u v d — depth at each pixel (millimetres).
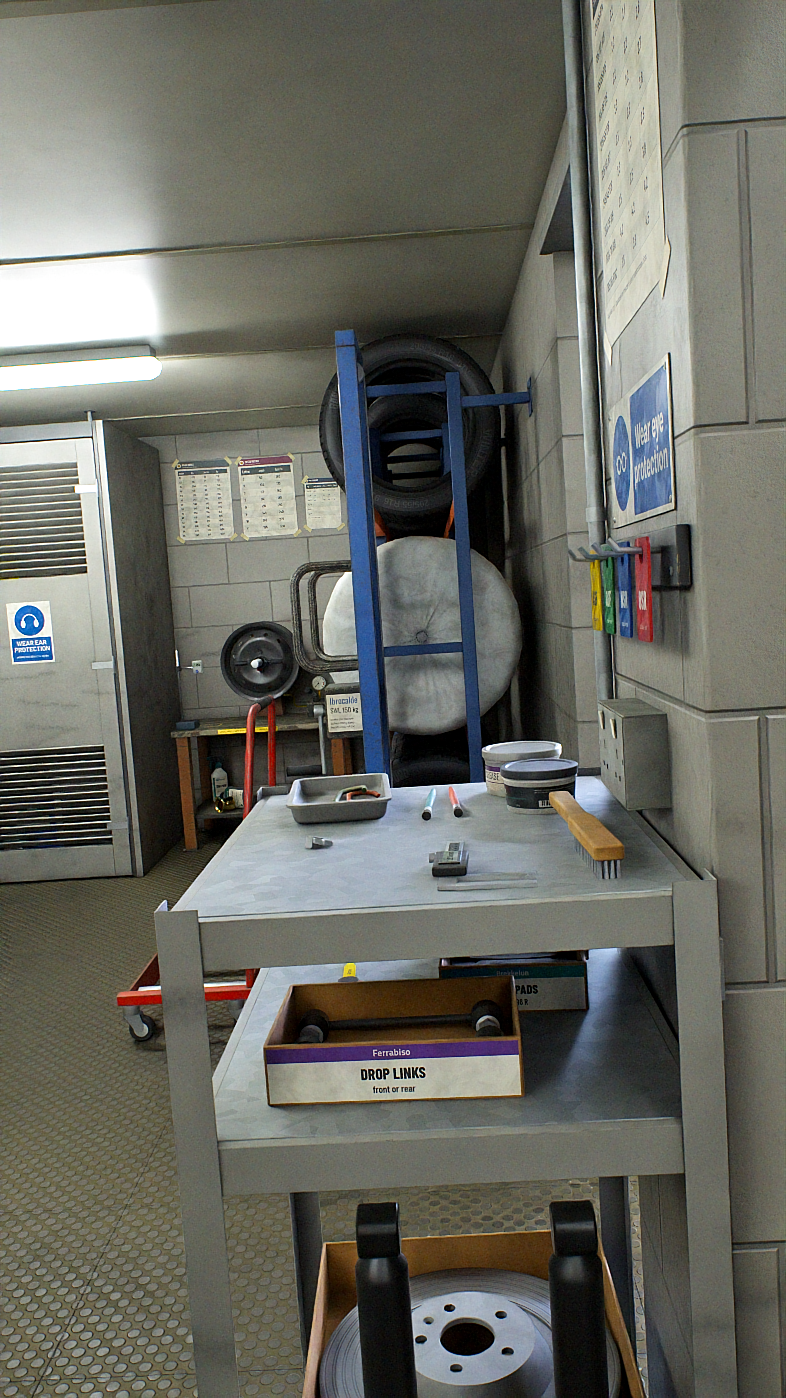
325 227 2736
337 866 1009
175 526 5909
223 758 5862
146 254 2839
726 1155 869
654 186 922
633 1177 2248
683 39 818
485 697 3360
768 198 827
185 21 1730
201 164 2294
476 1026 1035
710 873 866
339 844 1098
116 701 4980
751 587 855
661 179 896
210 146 2207
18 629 4964
